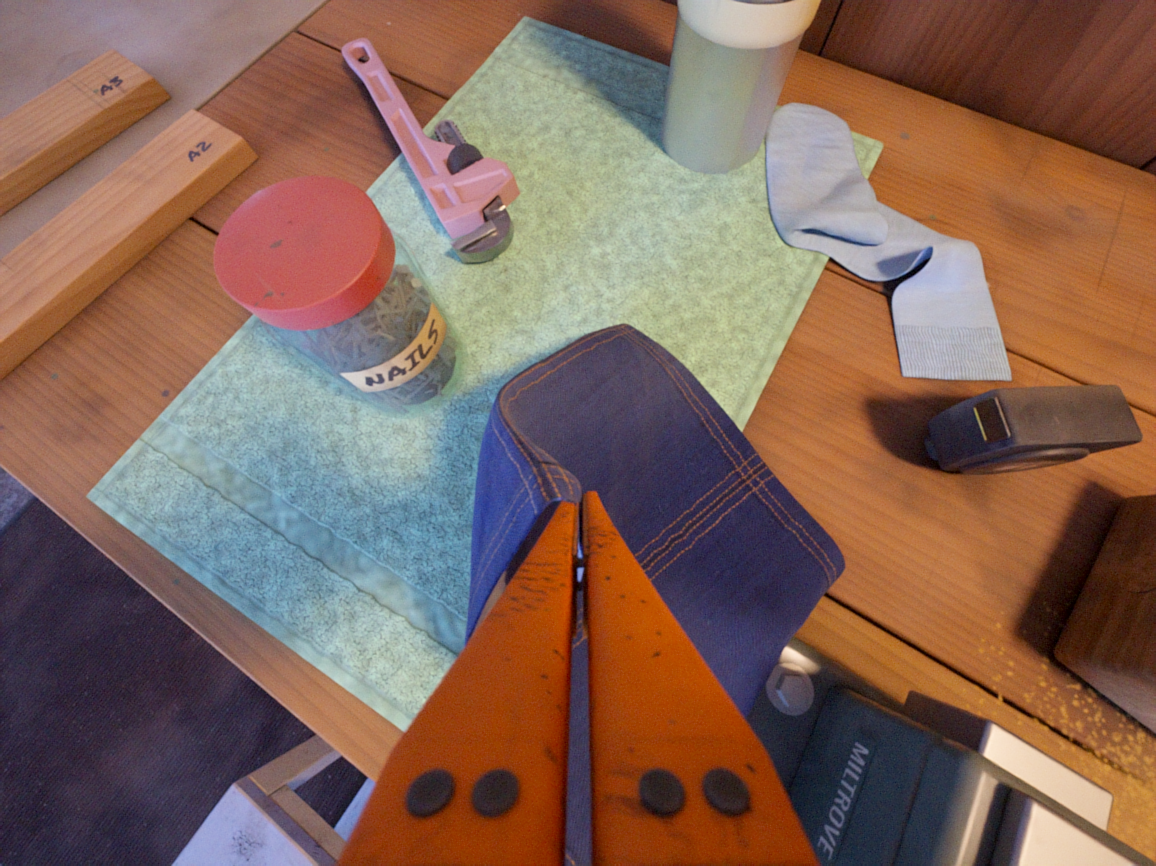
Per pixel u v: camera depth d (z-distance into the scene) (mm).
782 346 305
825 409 294
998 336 305
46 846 985
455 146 332
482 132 376
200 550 270
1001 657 245
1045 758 157
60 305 321
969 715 170
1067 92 342
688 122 324
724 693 56
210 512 277
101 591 1156
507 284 326
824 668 230
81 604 1147
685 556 259
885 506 273
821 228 318
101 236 331
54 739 1051
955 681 242
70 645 1116
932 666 244
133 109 389
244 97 403
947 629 250
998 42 340
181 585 268
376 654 249
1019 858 126
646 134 370
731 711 53
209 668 1091
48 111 376
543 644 65
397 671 246
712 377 299
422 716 52
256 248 186
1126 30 303
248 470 285
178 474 286
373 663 248
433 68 409
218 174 360
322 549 268
